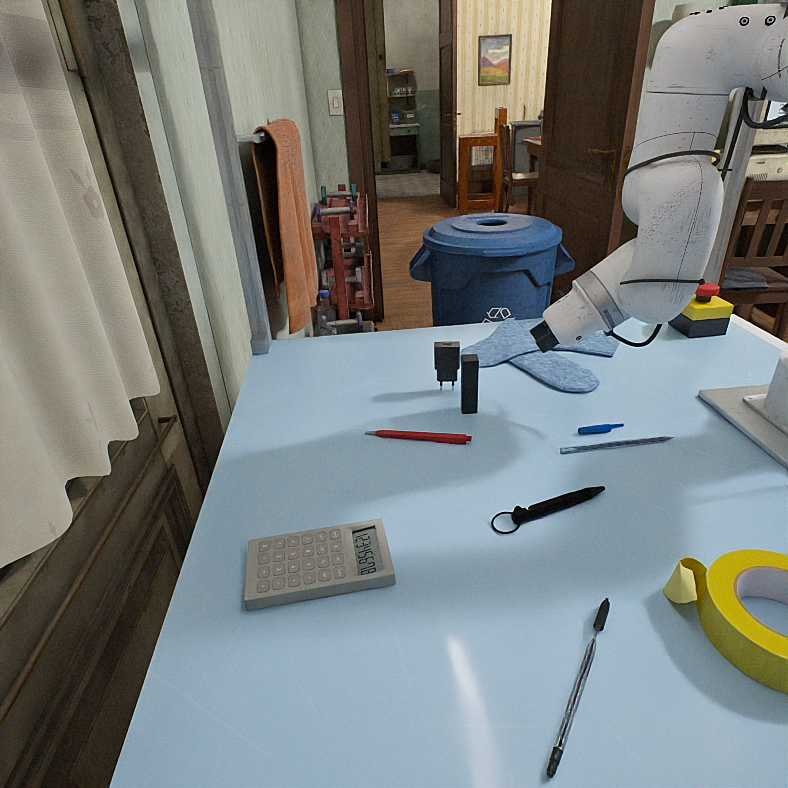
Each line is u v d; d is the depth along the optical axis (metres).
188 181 0.880
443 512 0.572
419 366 0.878
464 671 0.415
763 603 0.455
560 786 0.344
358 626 0.455
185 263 0.844
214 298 0.976
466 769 0.355
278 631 0.455
